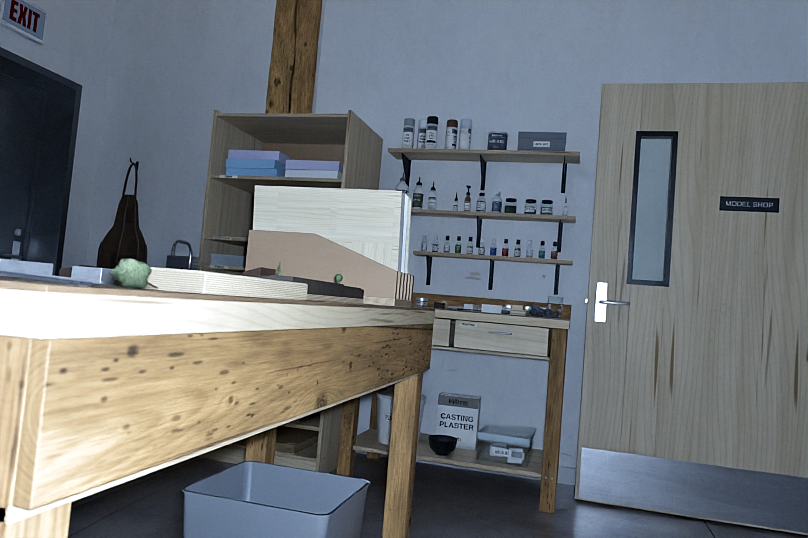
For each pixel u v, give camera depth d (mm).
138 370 632
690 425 3030
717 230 3066
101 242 4284
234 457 3304
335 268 1801
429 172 3792
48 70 3944
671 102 3166
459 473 3484
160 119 4301
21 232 4140
